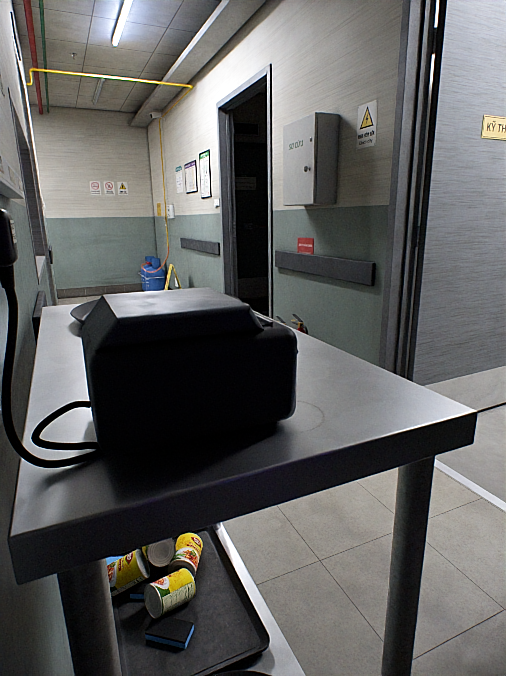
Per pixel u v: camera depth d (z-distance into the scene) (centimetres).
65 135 611.1
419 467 47.3
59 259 646.7
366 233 221.6
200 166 446.0
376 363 227.6
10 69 169.0
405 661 55.0
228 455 37.6
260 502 36.1
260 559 149.6
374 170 210.2
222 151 392.2
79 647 35.1
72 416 45.6
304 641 120.4
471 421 45.1
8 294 31.5
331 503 178.1
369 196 215.9
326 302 263.9
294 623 125.8
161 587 102.5
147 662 94.2
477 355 242.8
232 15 295.7
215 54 373.9
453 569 143.9
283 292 314.2
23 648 43.7
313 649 118.2
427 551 151.8
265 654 96.7
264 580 140.9
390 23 189.1
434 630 122.9
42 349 69.7
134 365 34.4
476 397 251.6
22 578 29.2
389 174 201.3
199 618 104.4
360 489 186.9
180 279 585.5
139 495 32.3
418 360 222.2
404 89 185.4
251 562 148.4
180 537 121.8
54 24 349.6
